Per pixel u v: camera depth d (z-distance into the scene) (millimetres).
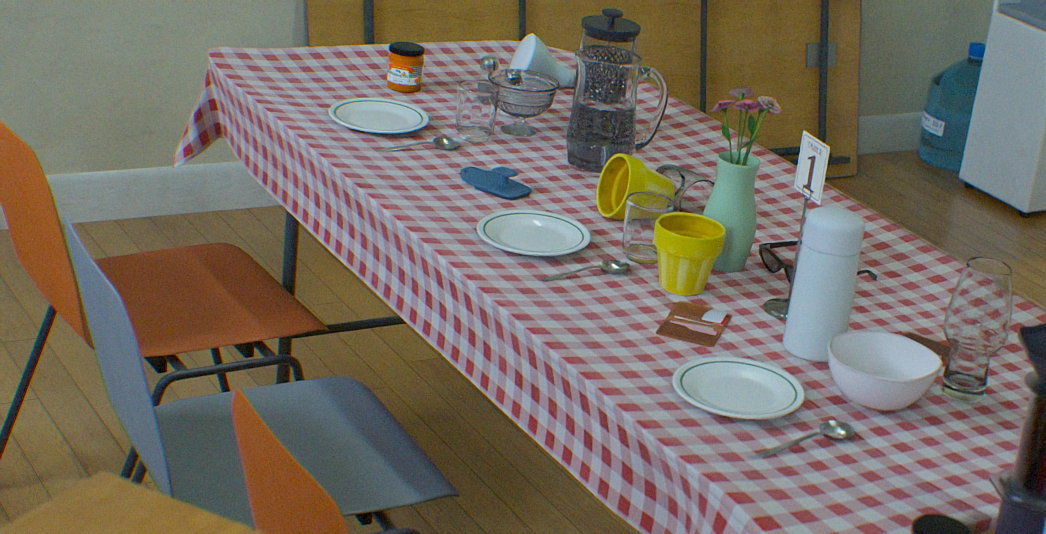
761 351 2469
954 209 5415
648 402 2251
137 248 4287
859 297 2702
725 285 2671
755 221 2714
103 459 3370
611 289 2594
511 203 2859
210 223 4492
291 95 3184
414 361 3939
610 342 2416
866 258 2853
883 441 2267
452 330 2614
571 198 2920
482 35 4741
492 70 3289
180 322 2951
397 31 4599
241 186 4589
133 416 2407
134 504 1393
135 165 4422
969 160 5575
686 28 5113
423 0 4627
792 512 2053
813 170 2526
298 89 3229
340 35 4511
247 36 4458
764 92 5311
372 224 2778
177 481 2495
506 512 3401
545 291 2543
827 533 2020
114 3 4236
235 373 3766
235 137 3278
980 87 5502
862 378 2286
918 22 5731
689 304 2567
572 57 3664
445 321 2629
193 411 2681
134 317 2948
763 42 5279
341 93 3252
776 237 2888
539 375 2400
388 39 4588
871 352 2413
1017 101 5380
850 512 2073
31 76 4192
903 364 2402
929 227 5233
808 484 2132
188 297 3042
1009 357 2571
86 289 2444
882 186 5519
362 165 2894
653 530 2239
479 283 2506
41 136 4260
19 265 4104
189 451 2577
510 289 2516
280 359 2928
